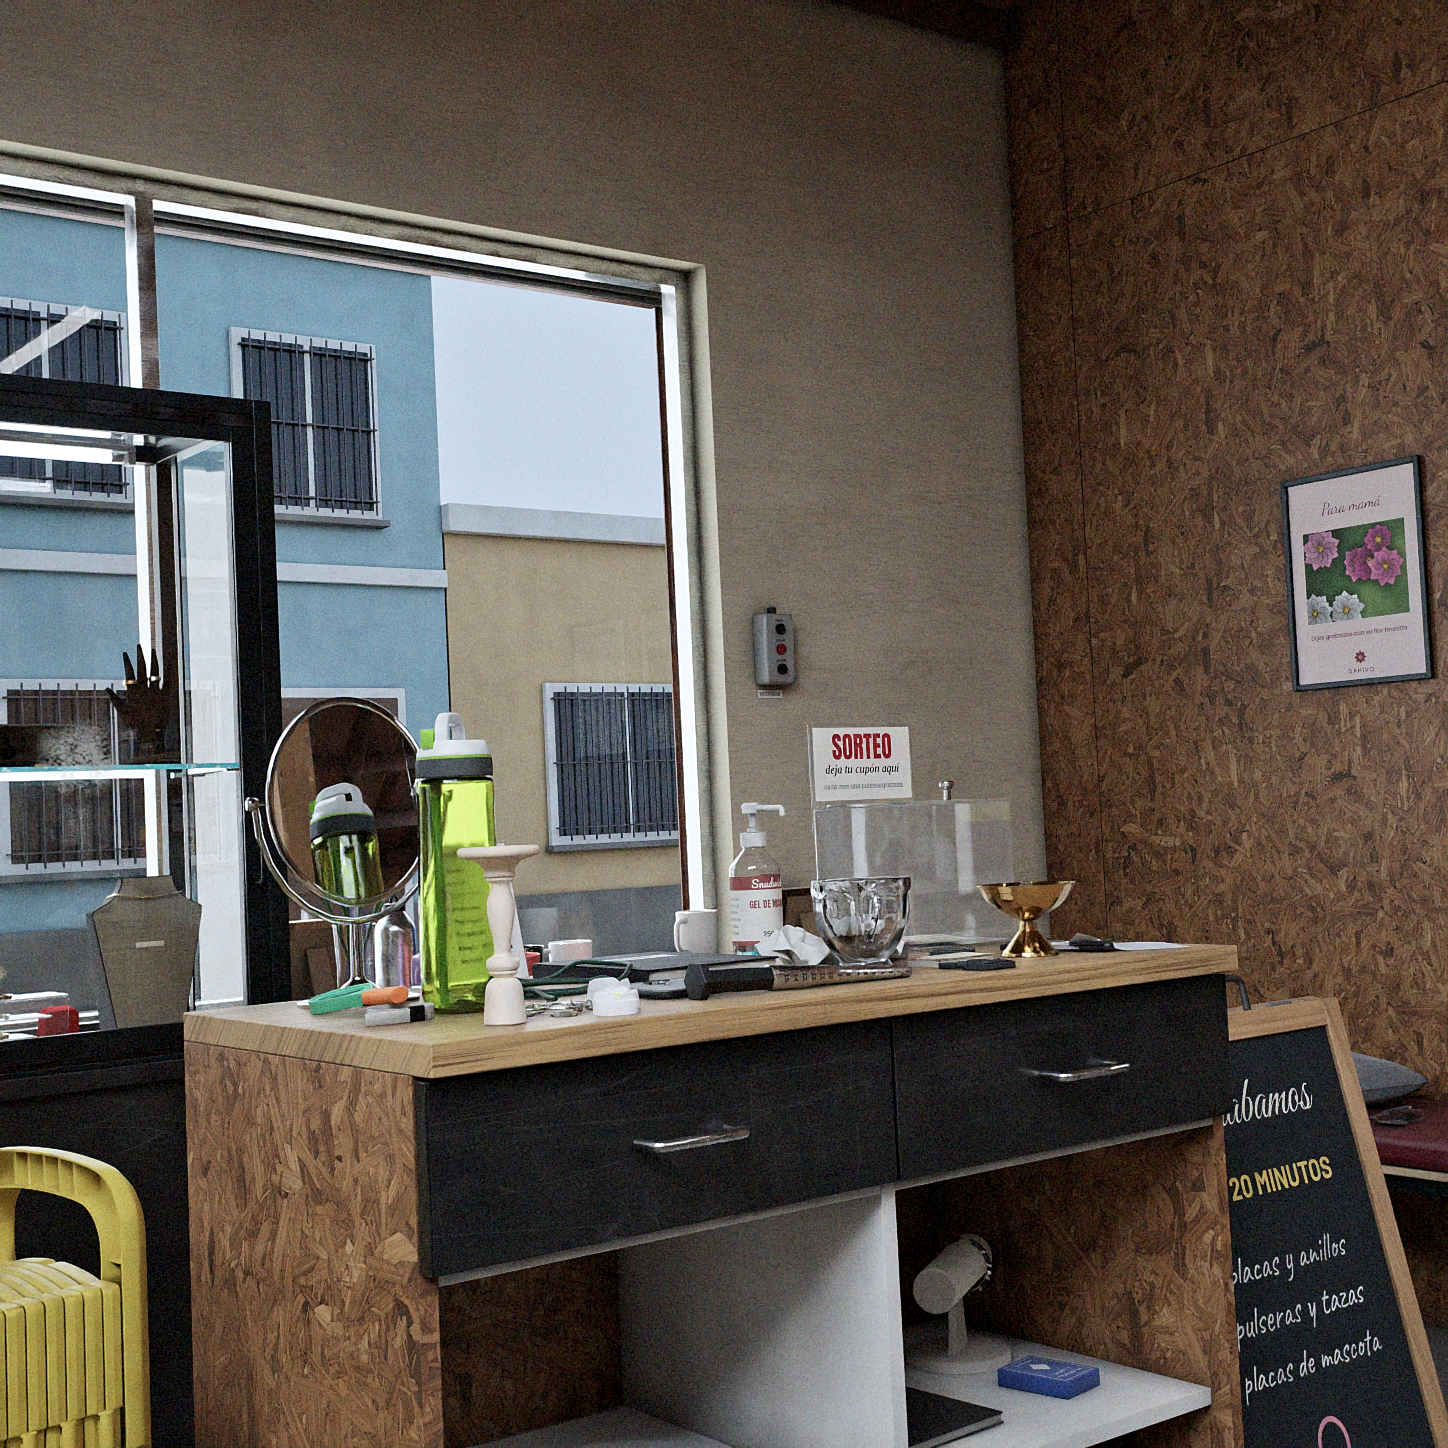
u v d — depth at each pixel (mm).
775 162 4260
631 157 4019
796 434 4244
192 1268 1882
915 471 4458
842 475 4318
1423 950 3839
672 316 4154
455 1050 1518
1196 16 4268
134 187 3425
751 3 4249
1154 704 4369
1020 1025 1927
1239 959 4189
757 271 4207
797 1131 1744
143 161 3370
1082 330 4533
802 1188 1743
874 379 4398
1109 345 4468
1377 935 3920
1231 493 4198
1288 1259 2428
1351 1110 2580
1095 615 4506
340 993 1845
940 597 4479
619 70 4015
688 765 4120
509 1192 1558
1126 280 4427
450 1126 1529
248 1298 1778
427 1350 1523
